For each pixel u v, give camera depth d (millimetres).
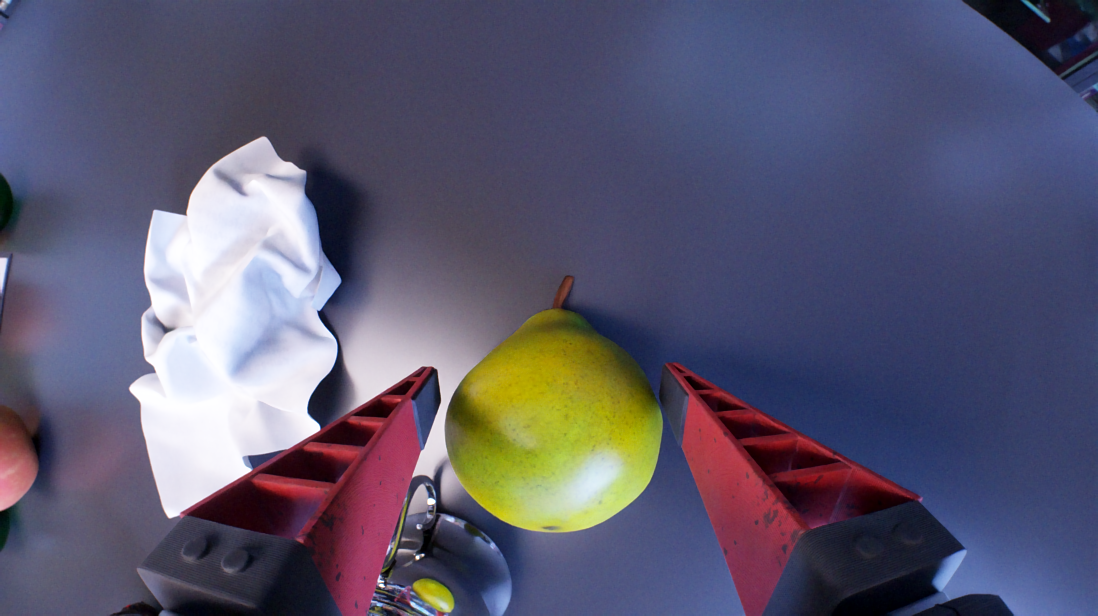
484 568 146
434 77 191
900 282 167
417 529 153
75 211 198
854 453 157
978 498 148
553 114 185
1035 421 151
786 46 187
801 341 166
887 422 158
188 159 194
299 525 62
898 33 188
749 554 62
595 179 180
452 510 162
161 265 152
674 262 173
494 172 182
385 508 76
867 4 192
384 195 183
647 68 187
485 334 172
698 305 170
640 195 178
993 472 150
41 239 198
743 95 183
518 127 185
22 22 270
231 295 127
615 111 184
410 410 97
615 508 109
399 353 172
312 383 157
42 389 179
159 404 158
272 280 164
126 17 228
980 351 160
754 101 183
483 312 173
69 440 173
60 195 202
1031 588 134
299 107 194
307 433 164
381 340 173
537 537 159
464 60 192
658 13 192
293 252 152
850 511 61
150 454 141
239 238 139
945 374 160
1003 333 160
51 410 177
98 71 220
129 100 208
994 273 165
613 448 101
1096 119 176
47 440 173
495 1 197
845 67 185
